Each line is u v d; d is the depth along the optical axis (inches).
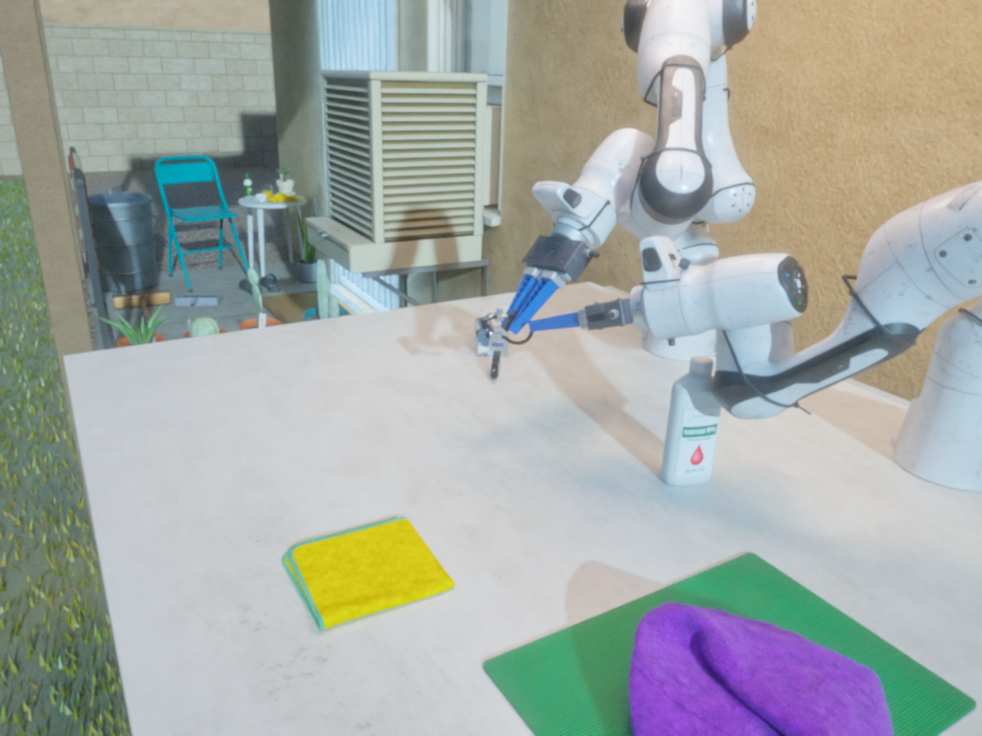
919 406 43.79
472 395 52.64
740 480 42.53
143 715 26.07
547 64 99.06
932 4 54.88
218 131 410.48
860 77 60.81
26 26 68.74
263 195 195.77
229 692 27.17
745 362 36.10
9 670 70.27
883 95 59.34
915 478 43.22
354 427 47.50
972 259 27.69
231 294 186.81
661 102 41.34
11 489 99.98
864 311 31.03
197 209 195.51
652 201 39.97
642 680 25.68
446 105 109.10
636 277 89.81
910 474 43.65
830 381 33.99
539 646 29.63
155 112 392.76
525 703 26.92
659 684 25.53
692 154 39.82
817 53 63.91
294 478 41.45
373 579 32.87
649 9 45.85
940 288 29.14
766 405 35.90
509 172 111.88
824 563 35.40
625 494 40.81
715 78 52.49
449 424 48.26
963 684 28.38
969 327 40.50
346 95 112.99
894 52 57.99
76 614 77.78
